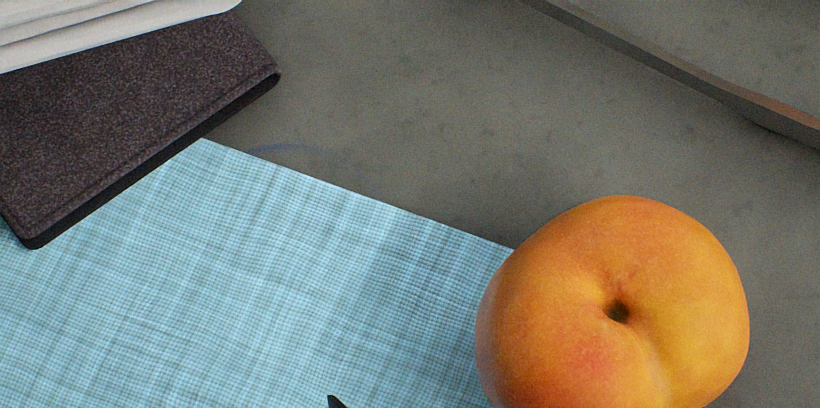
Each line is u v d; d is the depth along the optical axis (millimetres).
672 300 633
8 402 705
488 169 735
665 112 741
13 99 740
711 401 693
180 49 745
